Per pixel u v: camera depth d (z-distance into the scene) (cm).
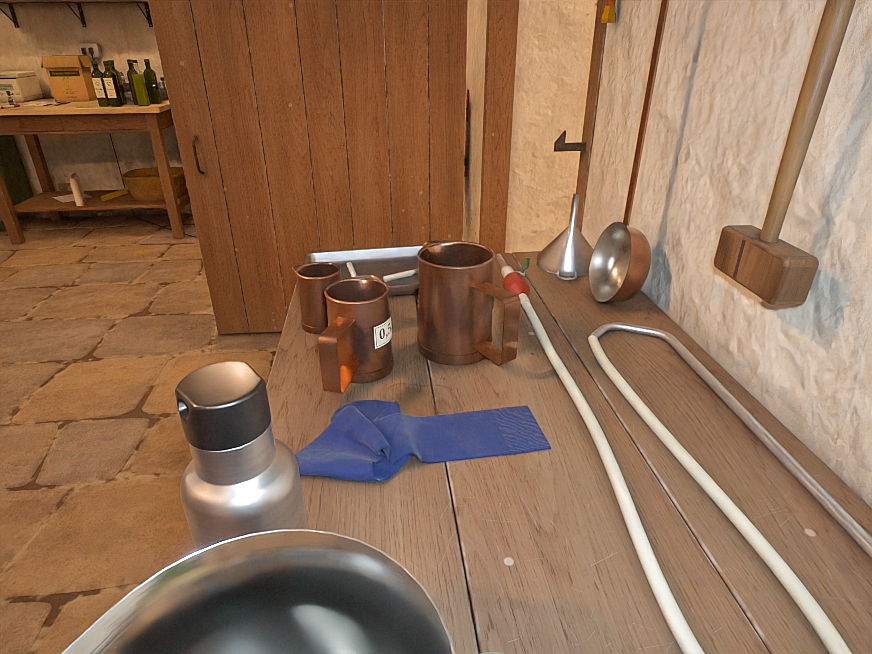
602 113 110.1
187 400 29.8
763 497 53.4
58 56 358.6
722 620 42.3
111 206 375.9
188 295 300.3
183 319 275.4
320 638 27.4
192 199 229.5
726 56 70.9
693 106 78.8
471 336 73.4
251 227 236.6
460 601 43.8
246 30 203.3
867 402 52.8
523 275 98.2
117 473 179.5
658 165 89.4
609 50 105.3
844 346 55.2
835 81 54.6
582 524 50.6
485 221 242.6
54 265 340.8
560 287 97.5
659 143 88.7
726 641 40.8
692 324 82.0
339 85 213.4
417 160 228.5
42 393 219.1
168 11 198.5
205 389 30.5
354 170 228.5
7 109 333.8
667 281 88.5
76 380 227.2
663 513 51.7
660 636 41.2
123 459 184.9
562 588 44.8
